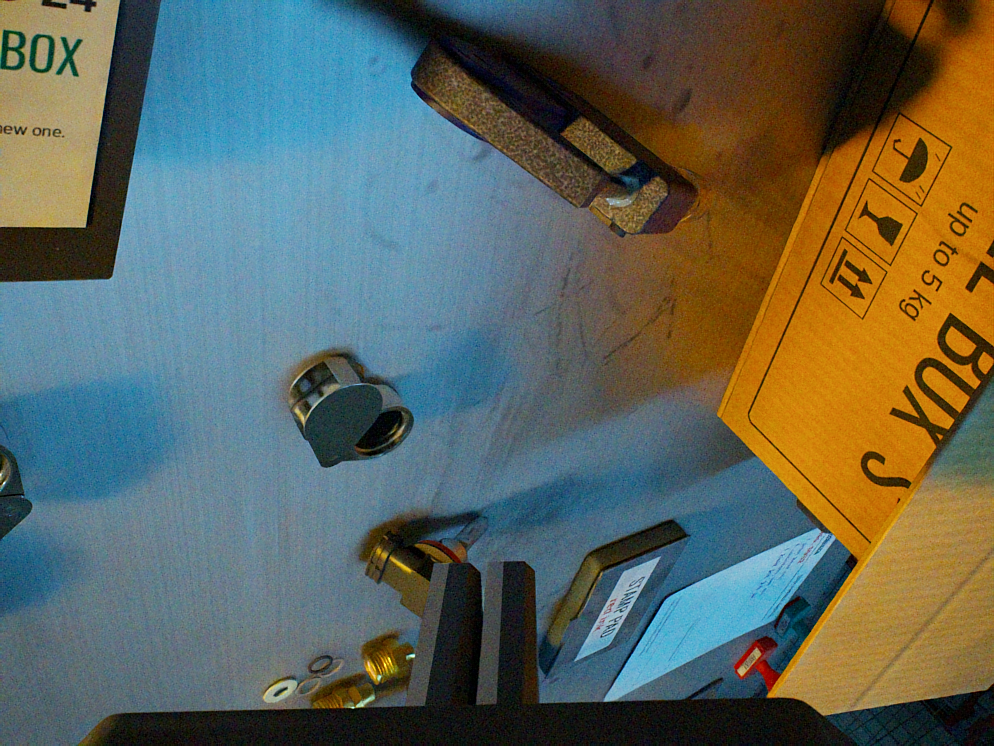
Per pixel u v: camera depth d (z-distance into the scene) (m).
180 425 0.295
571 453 0.446
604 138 0.249
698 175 0.321
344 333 0.308
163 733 0.123
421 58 0.217
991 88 0.321
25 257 0.177
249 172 0.247
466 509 0.428
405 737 0.120
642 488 0.517
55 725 0.367
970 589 0.330
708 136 0.342
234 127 0.236
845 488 0.440
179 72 0.219
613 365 0.413
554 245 0.336
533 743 0.118
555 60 0.278
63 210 0.175
